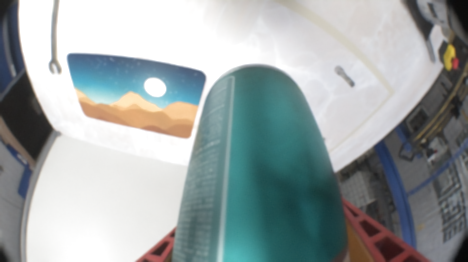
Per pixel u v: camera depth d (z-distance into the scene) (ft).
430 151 1.021
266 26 0.676
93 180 1.257
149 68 0.836
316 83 0.945
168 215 1.398
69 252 0.645
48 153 1.075
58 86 0.787
